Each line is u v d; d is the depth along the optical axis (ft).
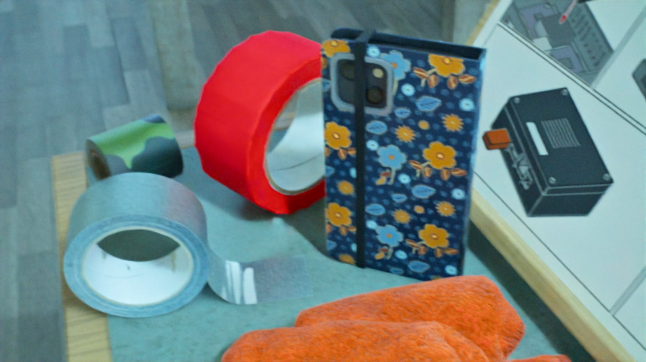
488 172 1.730
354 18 8.061
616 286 1.424
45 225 5.622
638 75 1.479
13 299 5.054
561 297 1.460
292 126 1.920
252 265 1.683
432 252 1.572
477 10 7.073
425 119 1.395
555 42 1.655
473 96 1.335
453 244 1.540
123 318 1.575
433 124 1.395
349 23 7.975
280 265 1.680
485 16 1.842
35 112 6.813
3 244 5.474
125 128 1.827
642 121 1.452
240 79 1.627
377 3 8.328
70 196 1.889
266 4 8.377
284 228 1.776
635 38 1.501
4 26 8.139
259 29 7.927
